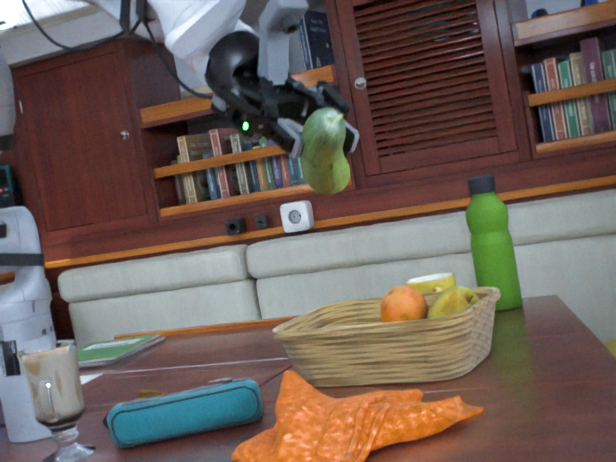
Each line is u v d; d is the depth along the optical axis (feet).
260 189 9.131
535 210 7.394
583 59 7.570
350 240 8.072
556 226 7.332
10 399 4.288
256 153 8.758
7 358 4.263
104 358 5.960
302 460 3.116
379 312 4.767
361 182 8.328
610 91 7.402
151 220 9.305
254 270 8.524
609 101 7.588
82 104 9.447
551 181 7.631
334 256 8.156
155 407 3.837
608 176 7.416
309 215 8.424
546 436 3.076
